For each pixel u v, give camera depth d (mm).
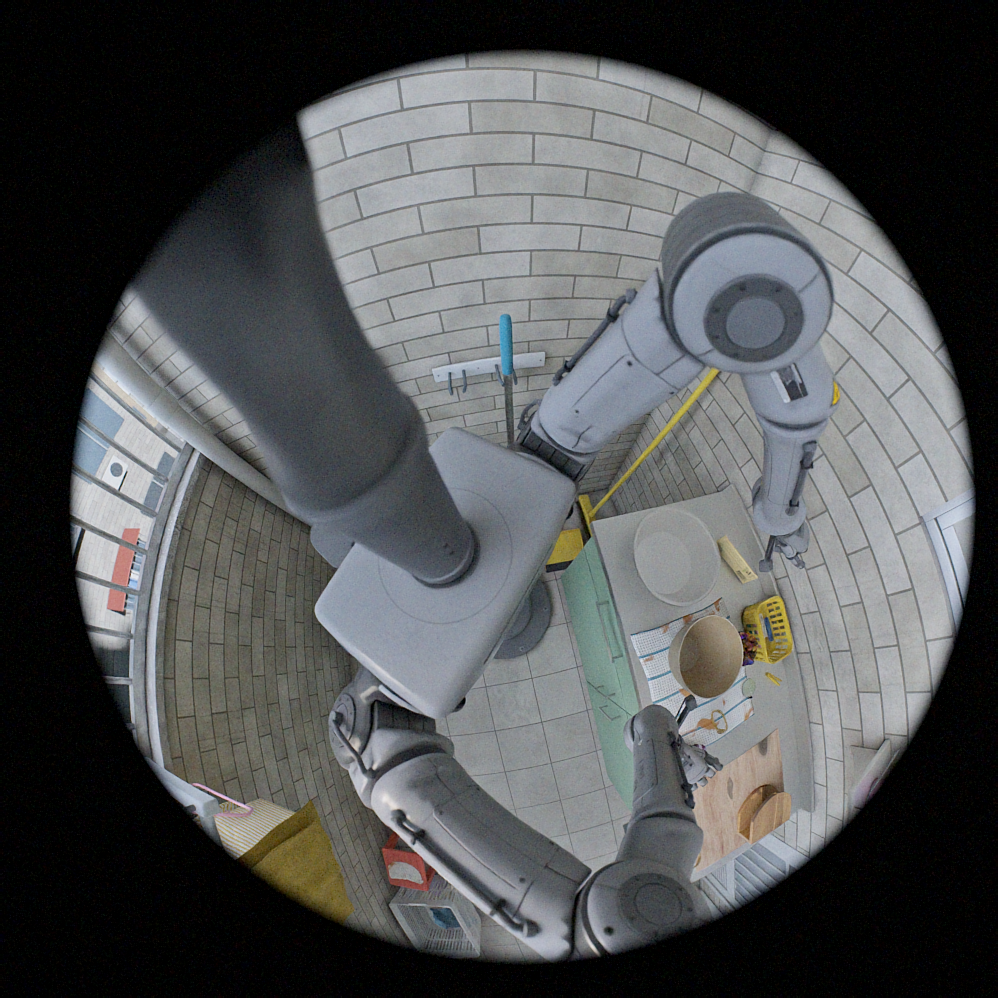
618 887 62
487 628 201
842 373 287
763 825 247
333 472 64
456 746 1067
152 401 300
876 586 264
